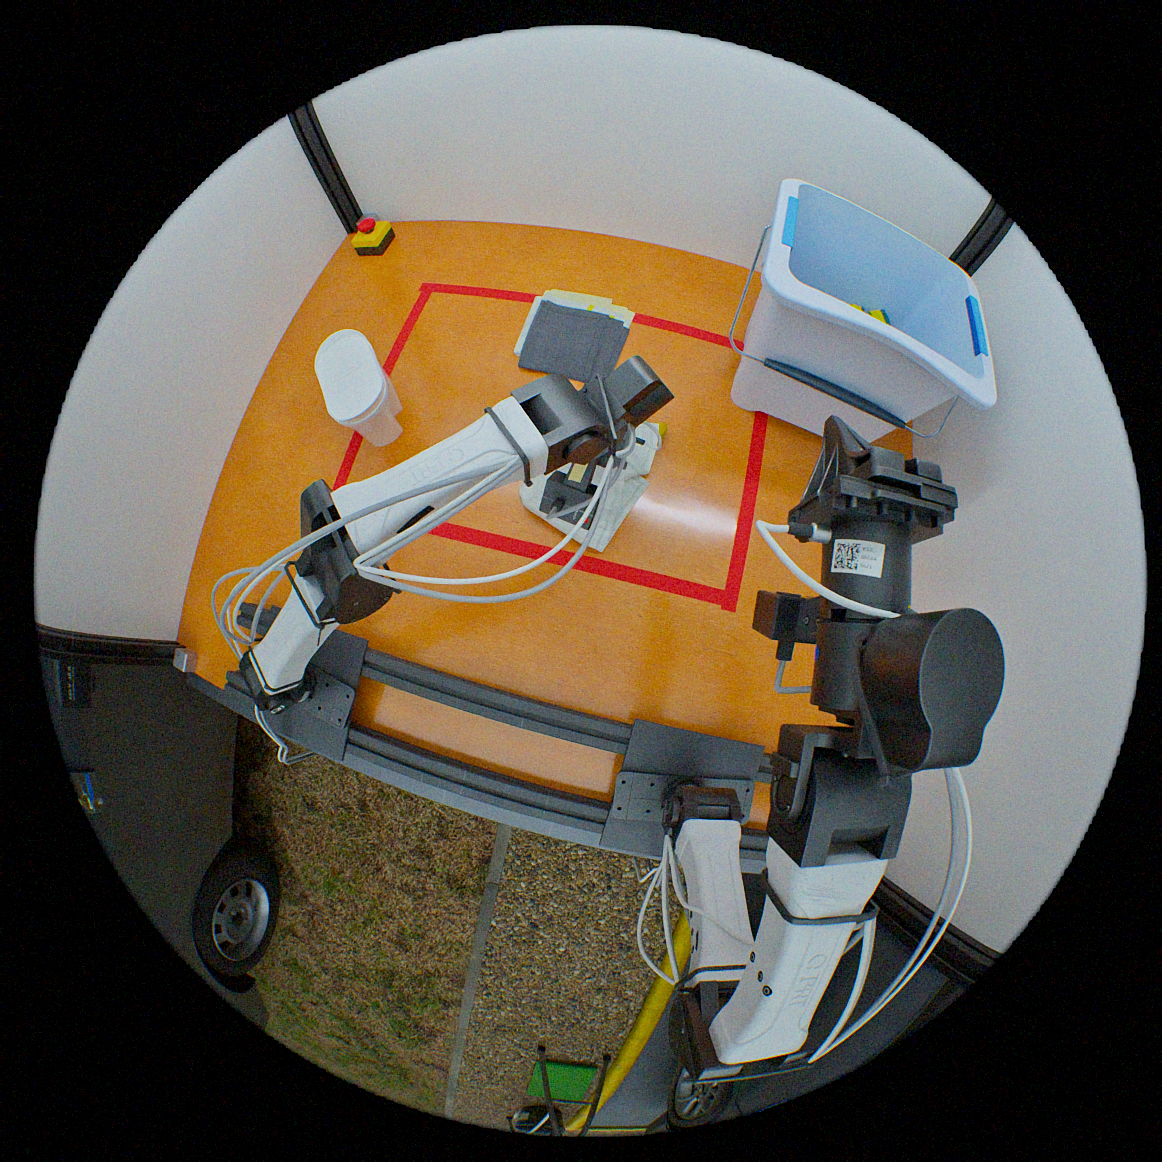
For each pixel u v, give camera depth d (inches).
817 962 7.56
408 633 27.32
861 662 7.83
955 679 5.96
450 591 27.65
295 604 16.65
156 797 28.65
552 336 29.17
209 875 36.86
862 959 7.21
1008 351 17.21
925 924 13.21
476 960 53.34
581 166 24.55
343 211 29.08
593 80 16.18
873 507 8.64
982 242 15.87
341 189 26.18
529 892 55.32
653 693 26.82
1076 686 10.99
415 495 12.94
